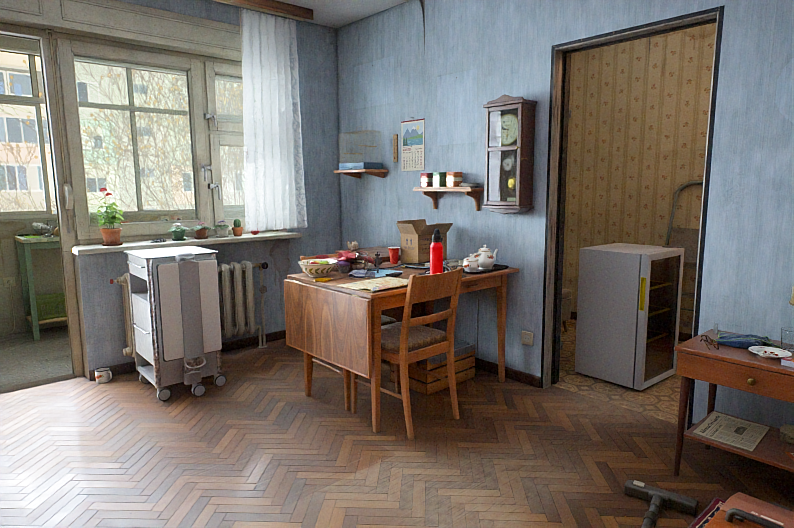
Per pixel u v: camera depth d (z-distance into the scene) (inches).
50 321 181.82
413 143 158.86
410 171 161.30
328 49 179.92
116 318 144.98
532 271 132.46
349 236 187.65
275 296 176.11
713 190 100.91
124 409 123.63
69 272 141.33
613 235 186.88
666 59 168.59
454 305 113.35
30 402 128.51
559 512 83.49
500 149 129.30
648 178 176.15
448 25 144.60
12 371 150.33
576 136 193.45
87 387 137.52
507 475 94.02
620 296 131.87
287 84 171.25
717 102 99.03
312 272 122.36
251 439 108.18
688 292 163.40
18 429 114.35
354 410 119.50
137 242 147.84
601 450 102.66
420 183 151.95
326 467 97.14
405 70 158.55
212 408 123.47
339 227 190.24
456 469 96.07
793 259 92.93
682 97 166.23
